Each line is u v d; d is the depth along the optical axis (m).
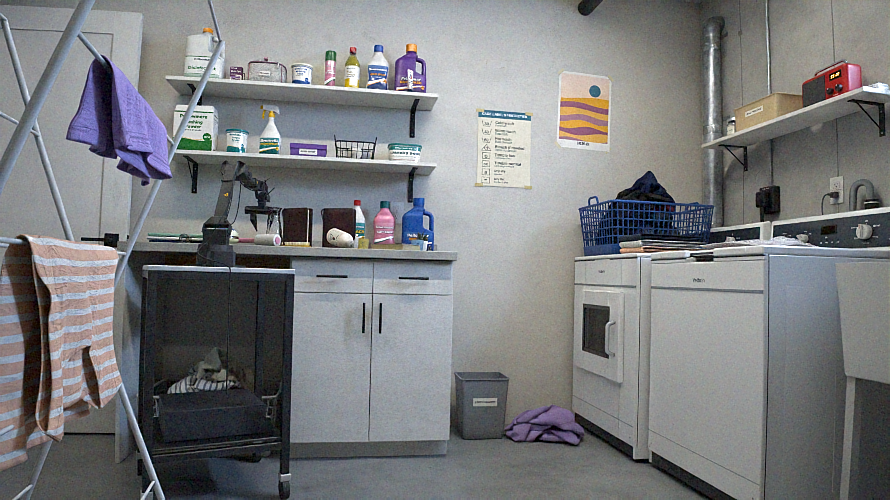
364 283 2.407
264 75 2.703
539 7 3.179
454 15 3.092
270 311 2.866
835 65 2.358
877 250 1.815
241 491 1.991
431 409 2.434
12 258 0.677
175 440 1.831
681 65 3.320
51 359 0.716
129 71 2.657
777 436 1.720
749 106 2.604
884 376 1.503
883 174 2.124
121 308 2.238
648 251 2.516
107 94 0.753
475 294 3.052
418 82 2.872
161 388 2.602
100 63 0.695
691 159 3.306
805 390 1.743
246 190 2.869
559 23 3.196
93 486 1.958
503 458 2.459
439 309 2.457
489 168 3.088
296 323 2.351
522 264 3.103
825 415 1.754
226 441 1.862
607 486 2.136
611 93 3.234
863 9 2.213
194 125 2.685
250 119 2.885
